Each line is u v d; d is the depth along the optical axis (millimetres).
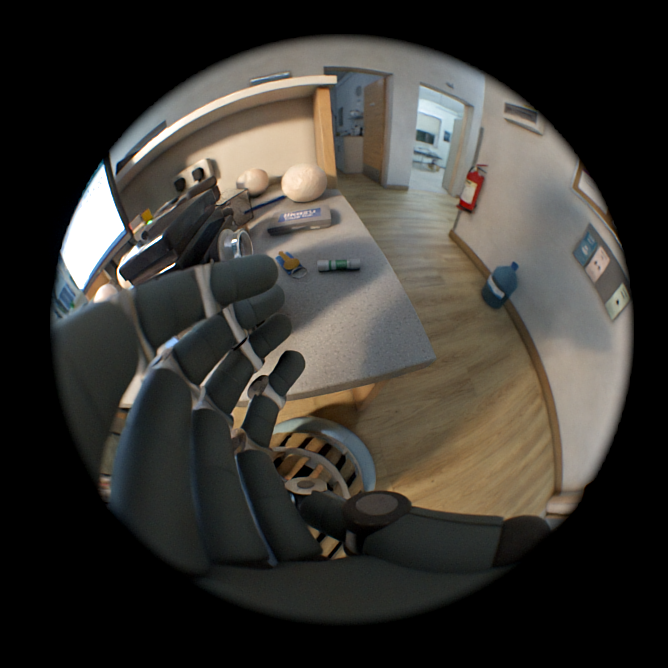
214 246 86
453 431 729
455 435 717
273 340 89
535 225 582
